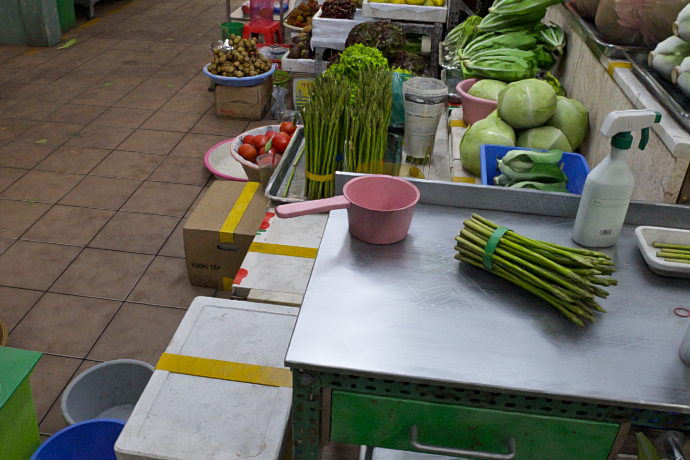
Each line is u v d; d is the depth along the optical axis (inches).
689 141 46.66
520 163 60.90
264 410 44.63
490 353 34.78
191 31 213.64
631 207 47.03
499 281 40.72
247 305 54.65
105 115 145.14
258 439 42.39
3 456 51.26
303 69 144.00
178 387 46.21
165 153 128.14
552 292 37.00
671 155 48.00
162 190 114.41
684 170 47.44
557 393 32.36
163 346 78.89
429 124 82.68
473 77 86.38
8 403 49.91
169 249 97.87
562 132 68.92
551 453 35.18
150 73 172.83
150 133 136.77
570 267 38.89
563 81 86.43
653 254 43.92
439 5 127.48
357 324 36.57
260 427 43.29
